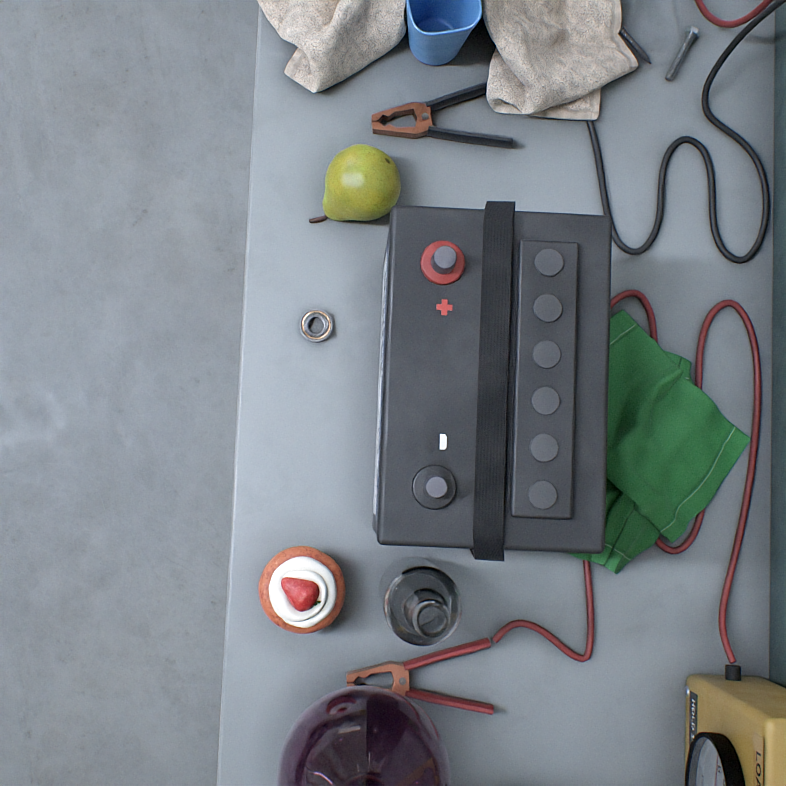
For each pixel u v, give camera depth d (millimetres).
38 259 1762
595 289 853
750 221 1066
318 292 1045
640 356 1043
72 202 1773
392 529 830
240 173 1786
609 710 1018
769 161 1072
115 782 1692
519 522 834
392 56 1069
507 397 843
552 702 1017
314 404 1035
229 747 1004
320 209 1053
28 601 1713
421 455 836
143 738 1699
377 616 1019
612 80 1055
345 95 1064
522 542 833
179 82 1797
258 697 1009
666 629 1027
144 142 1786
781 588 1003
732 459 1041
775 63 1075
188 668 1711
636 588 1029
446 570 1025
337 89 1064
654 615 1028
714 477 1033
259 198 1052
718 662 1026
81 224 1770
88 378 1748
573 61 1048
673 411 1028
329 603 959
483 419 835
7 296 1755
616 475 1004
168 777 1695
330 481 1029
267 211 1051
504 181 1061
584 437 842
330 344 1041
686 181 1067
